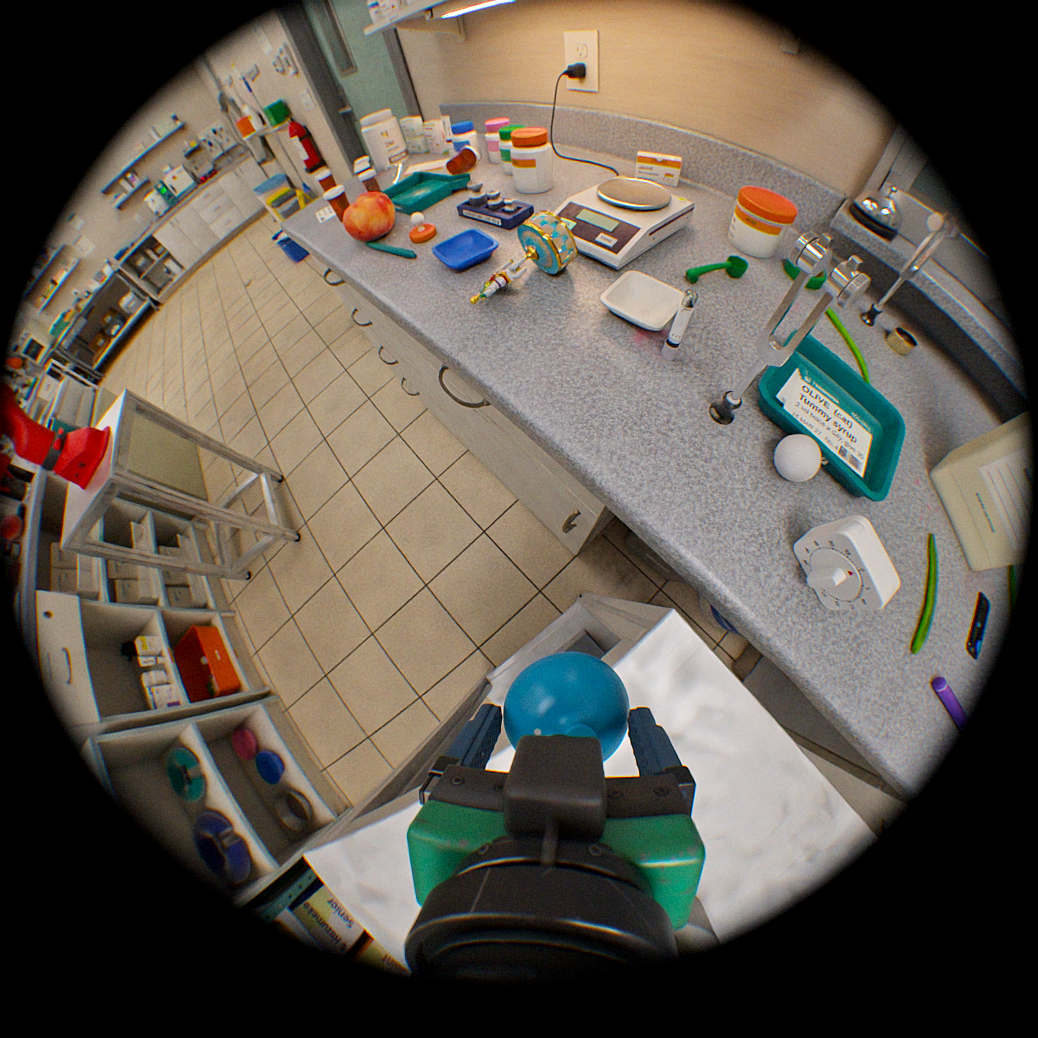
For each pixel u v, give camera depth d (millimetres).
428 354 534
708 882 125
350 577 1178
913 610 171
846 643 181
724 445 263
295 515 1315
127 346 2772
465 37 419
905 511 205
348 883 151
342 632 1100
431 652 1041
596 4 249
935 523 192
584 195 373
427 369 647
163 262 2823
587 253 363
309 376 1629
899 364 262
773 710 567
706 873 129
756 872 118
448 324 360
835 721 170
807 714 465
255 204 3014
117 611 640
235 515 938
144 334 2703
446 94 617
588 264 371
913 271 198
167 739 547
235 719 827
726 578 223
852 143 204
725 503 245
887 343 275
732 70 239
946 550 179
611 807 62
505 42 398
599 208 355
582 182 471
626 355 311
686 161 416
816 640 189
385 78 744
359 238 448
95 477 511
